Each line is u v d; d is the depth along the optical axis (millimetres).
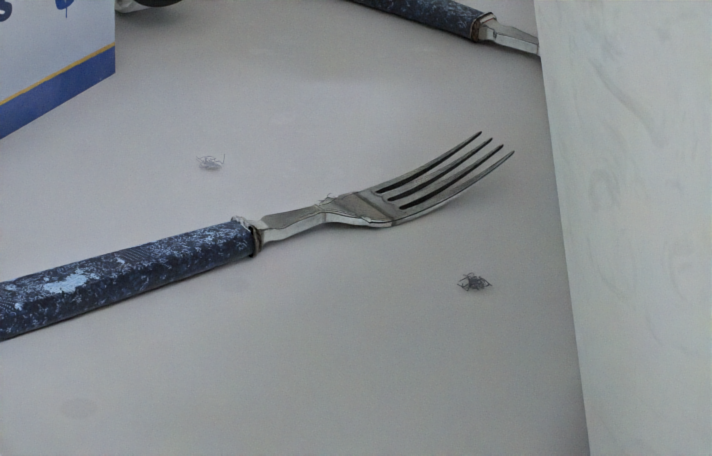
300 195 592
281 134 630
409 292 543
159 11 719
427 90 667
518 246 570
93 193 587
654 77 325
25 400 486
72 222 570
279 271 550
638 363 373
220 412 485
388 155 620
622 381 384
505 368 510
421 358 512
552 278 554
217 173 603
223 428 479
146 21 710
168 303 532
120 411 484
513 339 523
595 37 336
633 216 350
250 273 548
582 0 335
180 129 630
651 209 343
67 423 478
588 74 344
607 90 340
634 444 391
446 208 589
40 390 490
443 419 487
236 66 677
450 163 602
